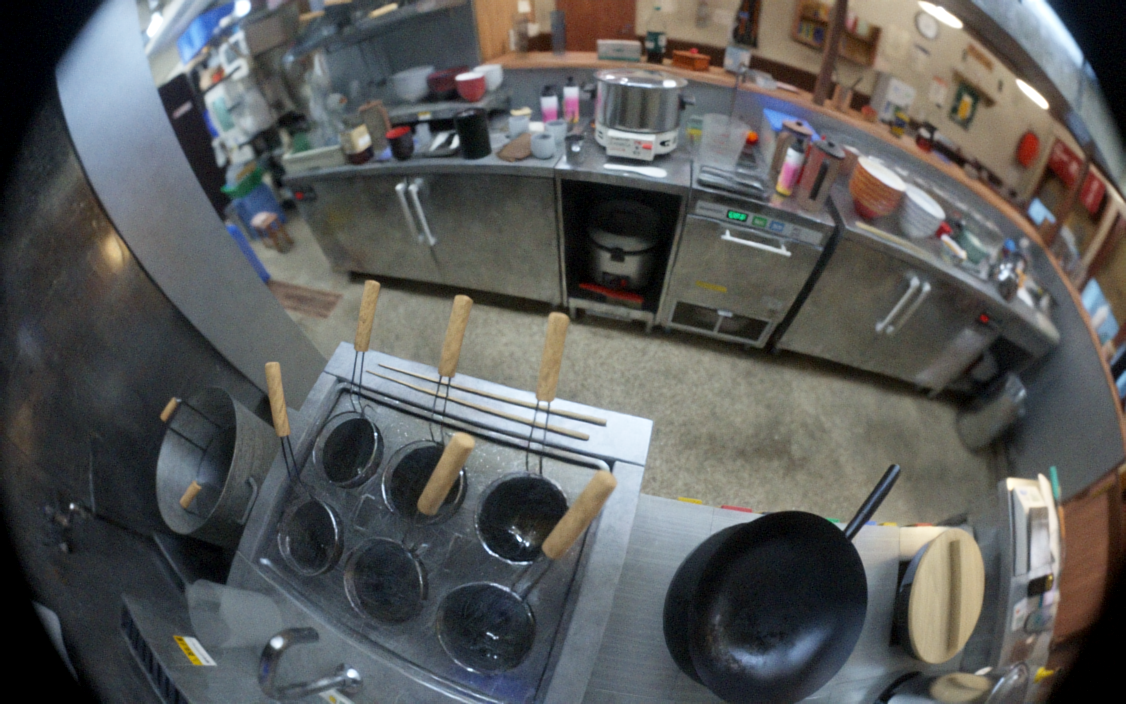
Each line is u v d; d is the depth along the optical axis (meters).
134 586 0.220
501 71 1.248
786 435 1.351
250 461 0.541
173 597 0.319
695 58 1.100
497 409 0.593
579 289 1.629
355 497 0.524
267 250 2.332
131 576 0.234
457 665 0.377
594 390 1.514
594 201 1.743
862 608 0.359
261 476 0.564
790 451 1.309
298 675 0.306
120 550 0.258
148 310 0.490
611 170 1.047
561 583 0.455
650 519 0.609
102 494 0.305
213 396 0.606
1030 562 0.213
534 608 0.433
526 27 1.468
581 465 0.564
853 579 0.402
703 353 1.604
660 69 1.136
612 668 0.454
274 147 2.037
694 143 1.199
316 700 0.286
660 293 1.599
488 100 1.228
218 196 2.659
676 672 0.440
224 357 0.787
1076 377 0.471
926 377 1.252
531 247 1.391
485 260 1.519
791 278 1.127
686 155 1.127
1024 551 0.249
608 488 0.358
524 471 0.525
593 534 0.483
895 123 0.939
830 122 1.056
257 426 0.619
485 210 1.289
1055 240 0.613
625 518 0.486
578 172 1.062
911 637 0.313
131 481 0.424
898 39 1.449
